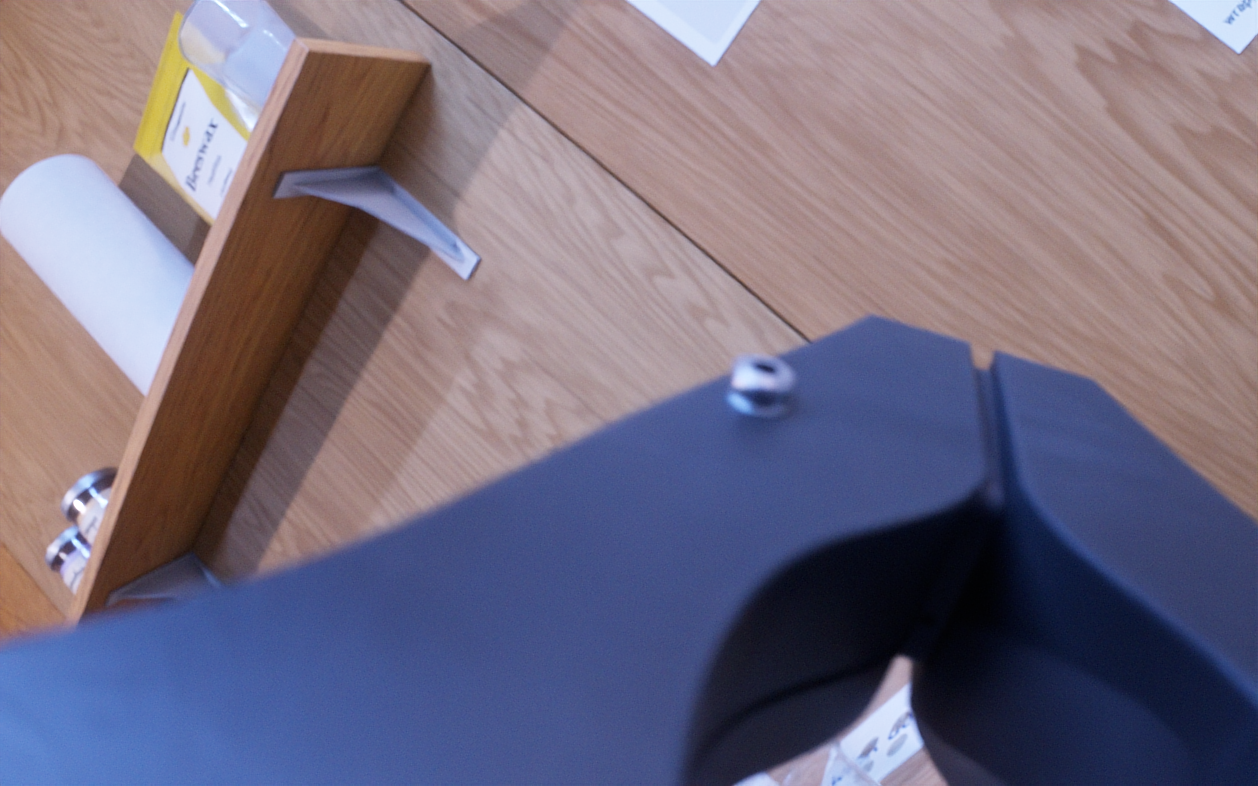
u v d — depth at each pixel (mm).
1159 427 581
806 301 661
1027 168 576
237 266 719
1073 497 51
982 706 54
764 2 618
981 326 614
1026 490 50
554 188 721
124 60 885
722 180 664
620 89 678
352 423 873
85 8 891
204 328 742
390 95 724
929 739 59
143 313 786
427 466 847
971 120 583
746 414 52
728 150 656
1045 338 598
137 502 849
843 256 642
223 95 722
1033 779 51
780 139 639
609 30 669
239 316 775
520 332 768
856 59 603
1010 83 567
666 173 680
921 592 53
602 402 753
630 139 685
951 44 575
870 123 610
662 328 714
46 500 1147
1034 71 559
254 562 990
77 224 808
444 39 729
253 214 688
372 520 895
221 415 871
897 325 69
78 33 904
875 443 52
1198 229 542
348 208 797
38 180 818
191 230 902
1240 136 519
